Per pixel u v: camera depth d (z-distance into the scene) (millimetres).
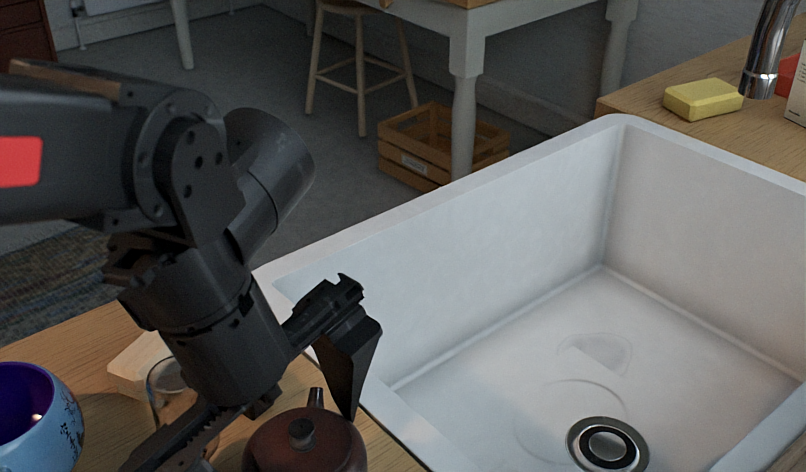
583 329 1053
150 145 322
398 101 3268
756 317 997
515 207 976
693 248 1035
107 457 586
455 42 2084
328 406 627
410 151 2621
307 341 479
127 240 393
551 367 993
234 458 585
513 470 861
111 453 589
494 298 1030
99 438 601
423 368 988
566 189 1033
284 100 3277
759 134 1018
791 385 966
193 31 3959
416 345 961
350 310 489
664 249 1072
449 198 891
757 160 961
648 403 942
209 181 351
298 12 4069
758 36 575
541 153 979
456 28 2062
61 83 313
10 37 3142
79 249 2376
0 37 3118
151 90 319
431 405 940
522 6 2164
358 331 485
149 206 331
